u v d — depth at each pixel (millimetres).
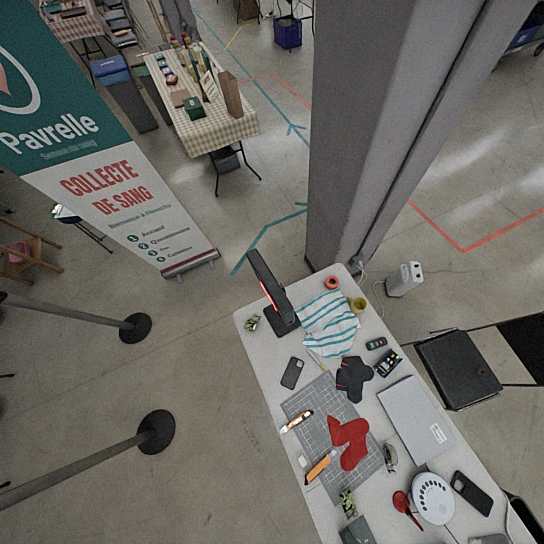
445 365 1183
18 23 641
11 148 851
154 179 1204
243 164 2581
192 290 1926
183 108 1786
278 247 2082
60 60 729
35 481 803
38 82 747
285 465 1396
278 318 1023
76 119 865
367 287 1882
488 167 2427
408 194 1024
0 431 1526
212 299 1884
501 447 1397
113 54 3887
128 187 1177
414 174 891
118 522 1309
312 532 1264
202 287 1934
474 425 1450
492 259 1954
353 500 714
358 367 928
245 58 3662
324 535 723
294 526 1277
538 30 2983
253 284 1930
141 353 1715
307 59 3578
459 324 1727
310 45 3779
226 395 1573
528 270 1898
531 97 2941
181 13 3101
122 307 1881
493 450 1392
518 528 715
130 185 1173
